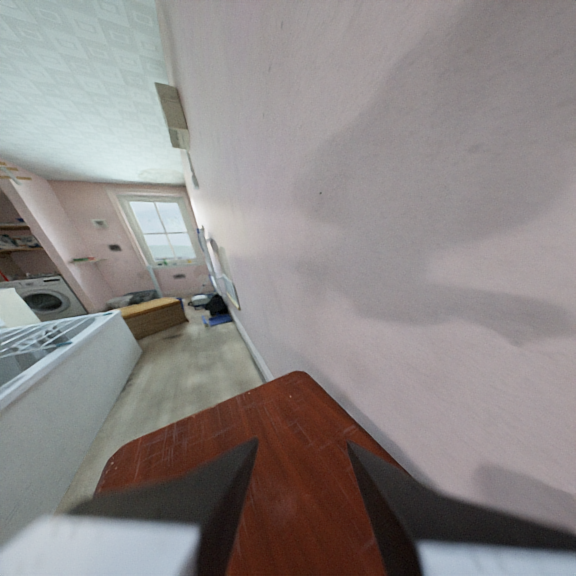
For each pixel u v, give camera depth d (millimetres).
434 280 148
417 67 119
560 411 109
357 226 199
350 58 154
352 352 277
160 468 234
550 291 99
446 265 138
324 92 186
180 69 751
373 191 171
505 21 87
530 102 88
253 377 1177
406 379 202
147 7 820
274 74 246
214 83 455
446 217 129
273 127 285
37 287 2268
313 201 253
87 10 815
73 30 881
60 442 701
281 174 305
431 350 167
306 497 197
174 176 2613
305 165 245
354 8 141
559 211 90
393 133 143
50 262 2686
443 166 123
